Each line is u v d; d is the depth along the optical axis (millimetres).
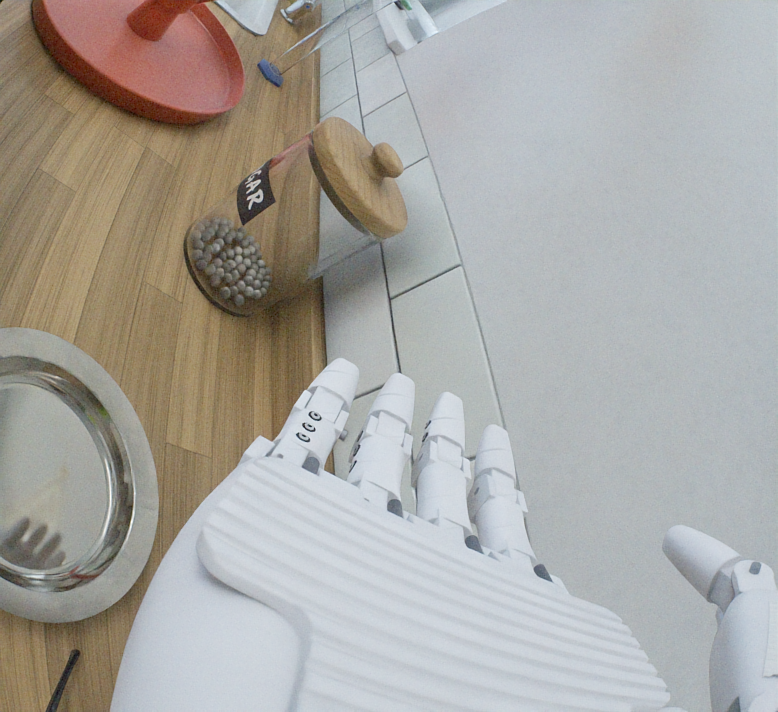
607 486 257
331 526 59
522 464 293
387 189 371
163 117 387
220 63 524
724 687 53
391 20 654
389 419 147
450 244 387
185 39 461
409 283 396
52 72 276
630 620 216
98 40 321
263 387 412
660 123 320
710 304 256
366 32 697
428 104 502
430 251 397
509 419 310
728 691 51
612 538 243
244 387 391
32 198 249
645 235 299
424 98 512
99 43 322
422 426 337
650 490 241
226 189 465
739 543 197
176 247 374
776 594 66
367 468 115
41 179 259
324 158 310
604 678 50
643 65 350
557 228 343
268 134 588
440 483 127
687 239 279
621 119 344
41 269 248
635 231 305
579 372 294
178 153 412
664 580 215
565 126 376
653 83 337
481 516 133
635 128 333
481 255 375
